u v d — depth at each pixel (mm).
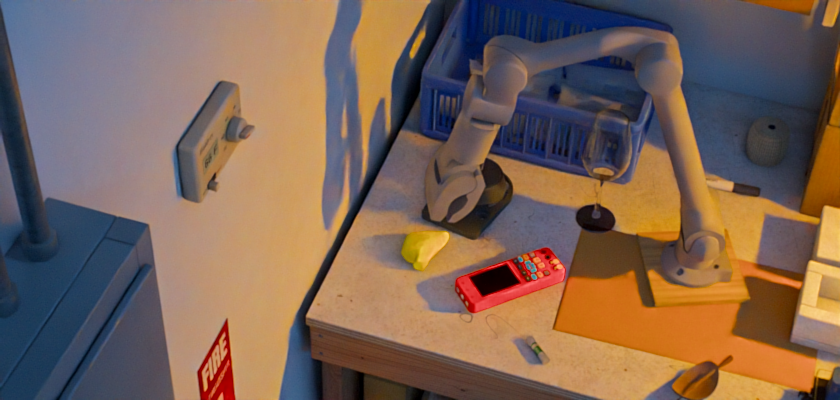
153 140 1582
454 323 2312
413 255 2383
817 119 2704
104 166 1474
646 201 2528
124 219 1347
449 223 2453
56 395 1235
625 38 2072
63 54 1327
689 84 2762
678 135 2175
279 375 2319
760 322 2338
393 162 2574
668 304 2348
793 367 2274
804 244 2469
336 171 2352
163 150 1616
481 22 2773
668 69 2066
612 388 2231
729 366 2270
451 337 2291
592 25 2695
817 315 2261
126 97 1485
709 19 2658
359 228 2454
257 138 1923
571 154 2542
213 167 1711
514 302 2349
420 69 2762
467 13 2740
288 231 2170
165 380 1454
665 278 2381
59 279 1291
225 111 1704
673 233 2456
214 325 1940
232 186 1873
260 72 1870
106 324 1295
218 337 1965
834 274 2325
